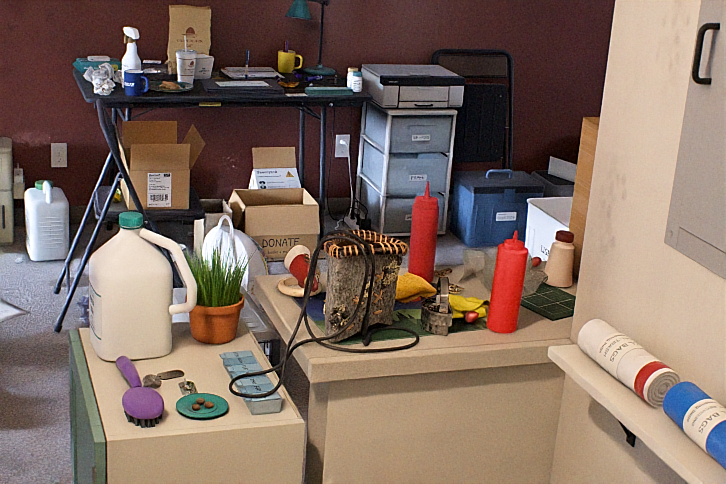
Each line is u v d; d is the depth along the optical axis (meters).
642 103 1.861
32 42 5.071
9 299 4.475
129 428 1.891
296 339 2.035
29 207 4.815
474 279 2.380
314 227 5.082
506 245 2.079
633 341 1.812
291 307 2.170
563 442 2.160
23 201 5.288
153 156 4.118
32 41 5.069
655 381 1.709
